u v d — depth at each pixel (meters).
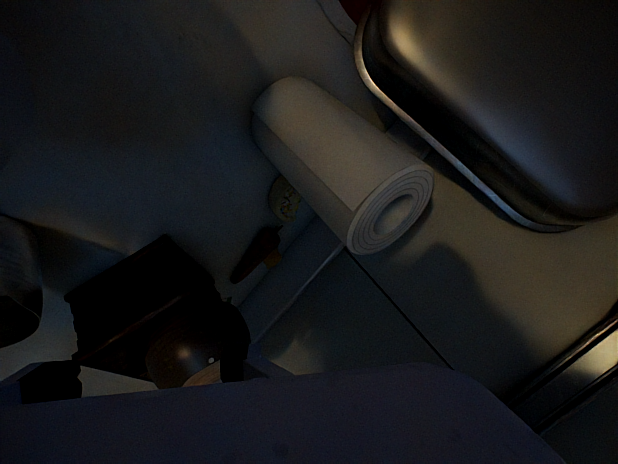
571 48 0.276
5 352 0.386
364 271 0.505
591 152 0.289
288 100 0.325
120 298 0.367
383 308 0.473
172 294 0.351
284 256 0.577
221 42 0.293
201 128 0.337
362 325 0.486
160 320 0.351
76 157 0.289
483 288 0.406
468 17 0.282
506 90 0.289
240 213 0.453
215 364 0.345
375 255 0.497
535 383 0.345
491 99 0.292
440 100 0.302
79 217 0.327
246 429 0.063
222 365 0.114
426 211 0.467
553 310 0.363
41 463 0.056
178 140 0.332
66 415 0.069
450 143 0.346
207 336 0.345
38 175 0.282
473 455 0.055
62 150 0.280
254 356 0.117
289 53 0.337
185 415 0.068
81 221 0.331
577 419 0.335
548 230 0.366
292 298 0.550
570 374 0.333
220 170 0.386
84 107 0.268
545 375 0.342
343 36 0.357
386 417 0.066
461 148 0.336
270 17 0.303
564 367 0.335
